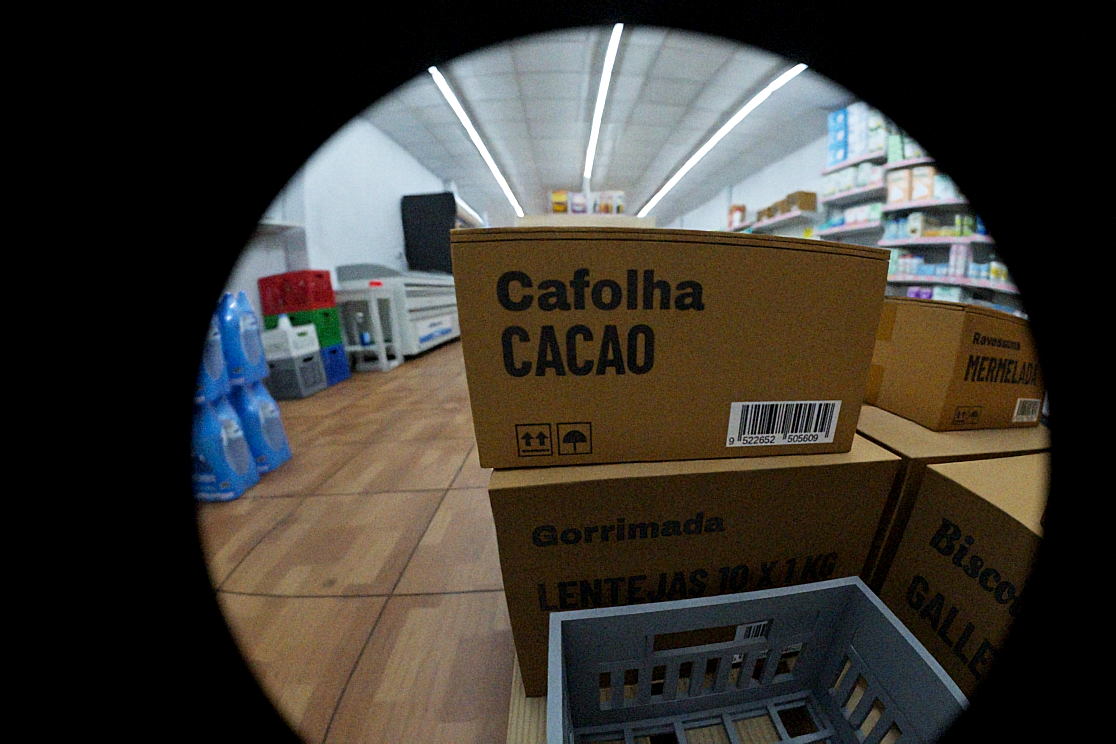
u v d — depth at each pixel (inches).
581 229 9.67
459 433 61.61
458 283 9.83
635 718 14.04
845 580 12.76
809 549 14.20
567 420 11.77
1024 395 16.07
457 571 30.94
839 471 12.86
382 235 156.27
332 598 27.18
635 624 11.80
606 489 11.81
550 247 9.76
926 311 15.69
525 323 10.47
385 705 19.68
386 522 37.32
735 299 10.88
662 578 13.60
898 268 108.72
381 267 114.56
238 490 40.58
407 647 23.66
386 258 161.56
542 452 12.11
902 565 13.82
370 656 22.72
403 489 43.85
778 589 12.49
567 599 13.44
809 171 172.25
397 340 121.39
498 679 21.93
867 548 14.69
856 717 12.21
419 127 147.34
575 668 12.33
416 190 192.51
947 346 14.83
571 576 13.04
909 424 16.88
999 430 16.40
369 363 120.87
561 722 8.38
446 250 183.41
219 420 39.01
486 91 122.77
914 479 13.62
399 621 25.68
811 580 14.96
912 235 102.78
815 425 12.89
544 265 9.93
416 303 129.26
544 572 12.80
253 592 26.62
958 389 15.13
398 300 119.55
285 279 92.29
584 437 12.05
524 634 13.82
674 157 205.89
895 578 14.17
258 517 36.97
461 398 82.10
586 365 11.14
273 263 88.35
